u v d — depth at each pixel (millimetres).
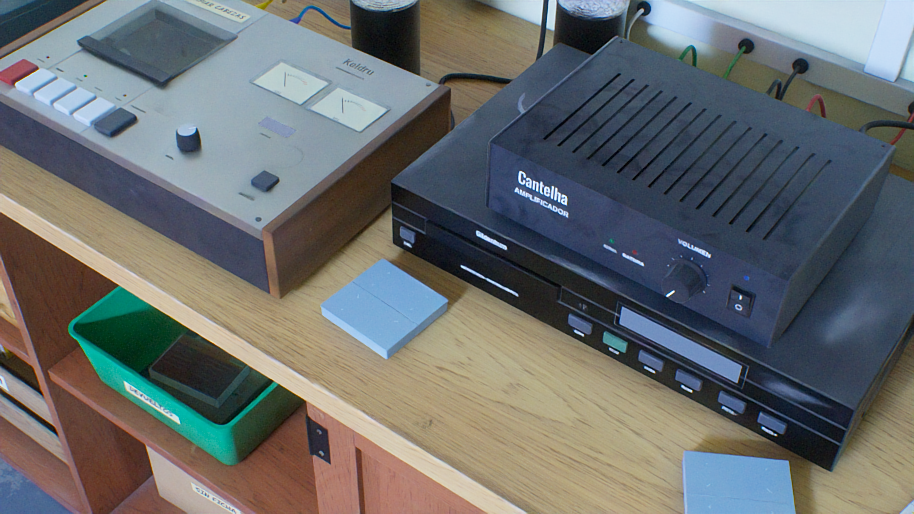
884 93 1115
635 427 915
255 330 984
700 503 848
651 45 1271
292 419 1405
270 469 1350
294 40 1159
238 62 1129
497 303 1013
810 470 887
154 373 1420
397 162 1073
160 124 1053
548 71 1129
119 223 1081
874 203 960
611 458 892
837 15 1117
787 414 868
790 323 884
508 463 887
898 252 945
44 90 1078
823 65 1138
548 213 927
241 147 1030
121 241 1063
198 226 1009
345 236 1048
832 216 863
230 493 1325
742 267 830
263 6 1269
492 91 1248
